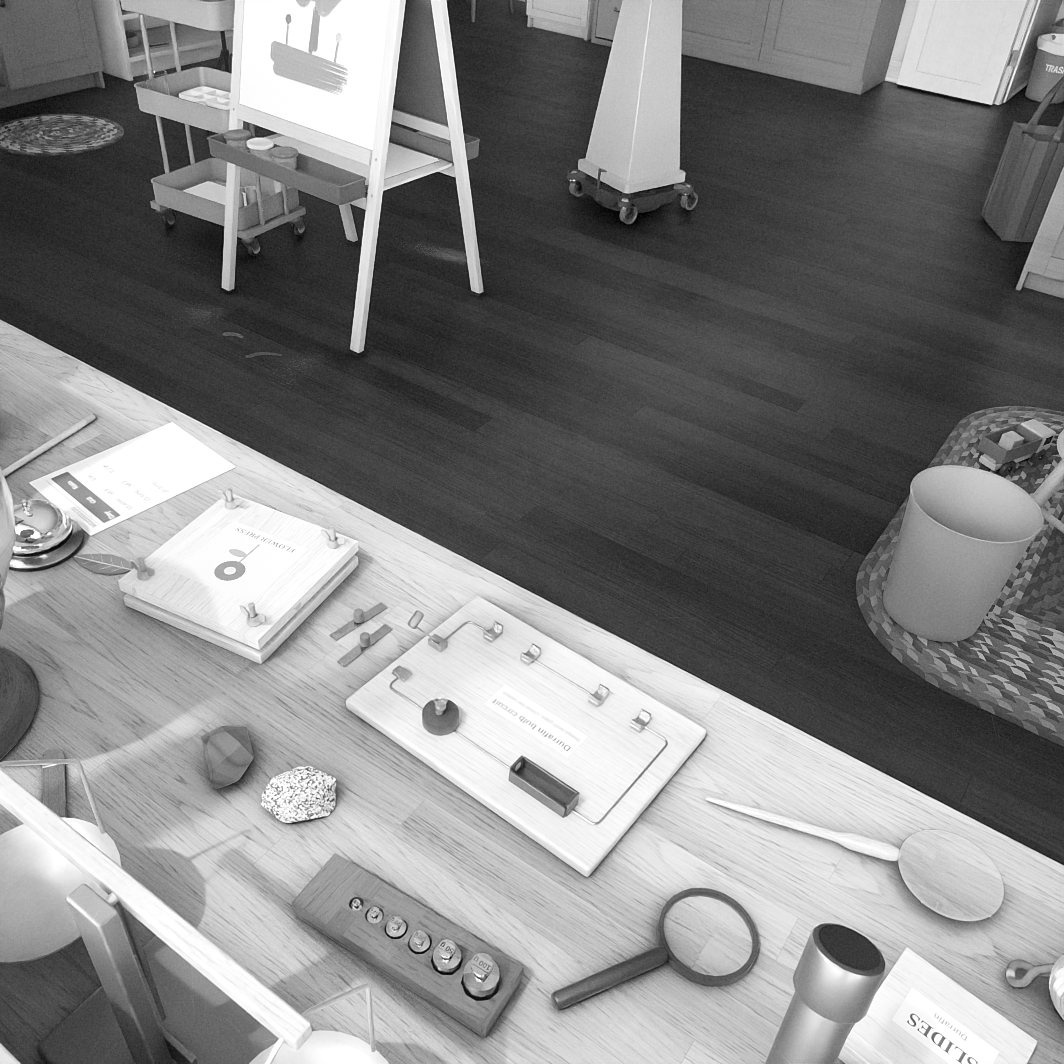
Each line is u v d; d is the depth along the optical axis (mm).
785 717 1958
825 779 848
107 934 507
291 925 718
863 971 391
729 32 5683
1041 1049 681
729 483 2561
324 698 883
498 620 956
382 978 692
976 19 5301
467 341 3058
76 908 507
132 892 519
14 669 865
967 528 2196
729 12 5629
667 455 2643
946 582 2031
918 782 1855
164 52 4979
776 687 2019
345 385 2817
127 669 896
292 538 1000
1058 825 1799
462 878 755
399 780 820
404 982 683
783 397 2913
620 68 3674
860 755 1896
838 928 413
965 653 2122
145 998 560
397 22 2521
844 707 1988
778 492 2543
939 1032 647
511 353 3017
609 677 907
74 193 3764
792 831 805
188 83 3429
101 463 1130
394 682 887
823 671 2062
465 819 795
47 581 977
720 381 2963
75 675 886
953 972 720
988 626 2195
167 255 3398
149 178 3926
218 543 987
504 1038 665
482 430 2682
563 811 782
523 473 2540
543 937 722
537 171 4252
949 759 1902
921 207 4197
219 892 734
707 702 907
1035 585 2309
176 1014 651
